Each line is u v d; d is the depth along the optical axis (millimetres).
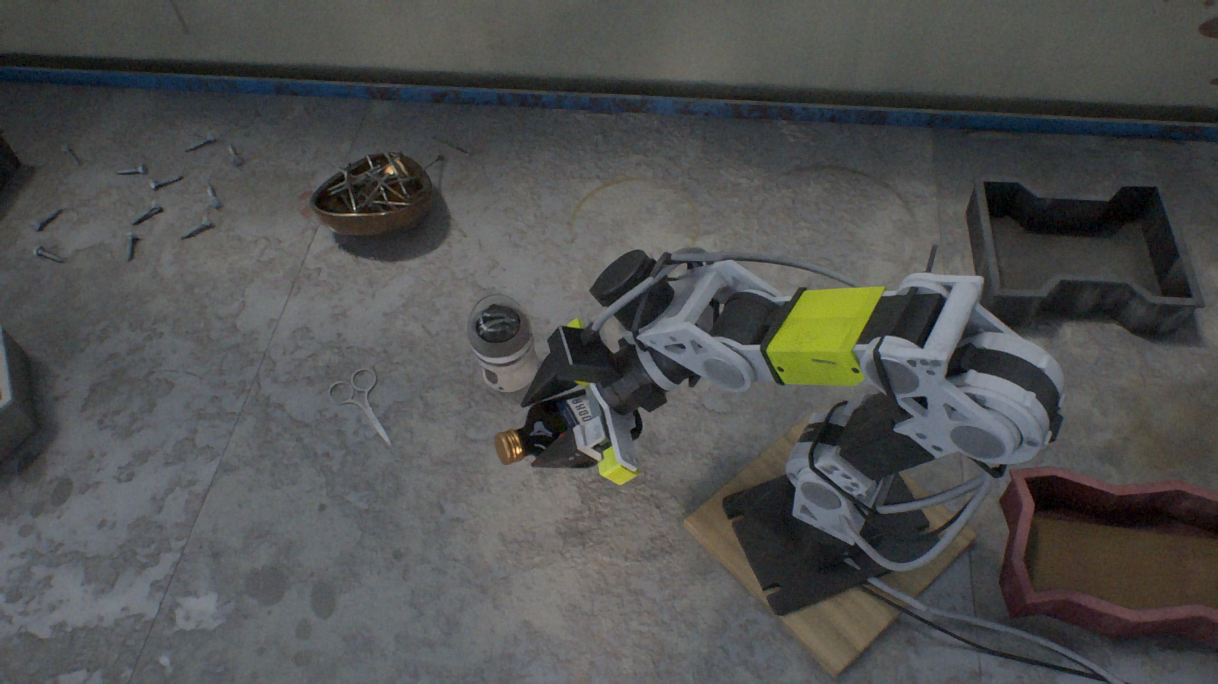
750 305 749
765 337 721
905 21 1216
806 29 1246
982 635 881
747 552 913
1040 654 869
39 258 1226
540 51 1334
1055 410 635
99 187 1298
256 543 975
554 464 847
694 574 931
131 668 906
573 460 840
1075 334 1072
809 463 790
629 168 1264
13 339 1114
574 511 977
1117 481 964
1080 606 845
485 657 894
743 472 973
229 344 1128
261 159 1313
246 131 1349
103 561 973
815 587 889
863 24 1228
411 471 1015
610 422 821
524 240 1199
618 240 1191
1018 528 874
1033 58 1235
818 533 860
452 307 1143
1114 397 1021
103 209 1273
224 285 1182
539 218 1220
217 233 1235
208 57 1426
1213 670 852
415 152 1305
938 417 642
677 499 979
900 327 642
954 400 619
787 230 1186
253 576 953
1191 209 1170
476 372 1085
